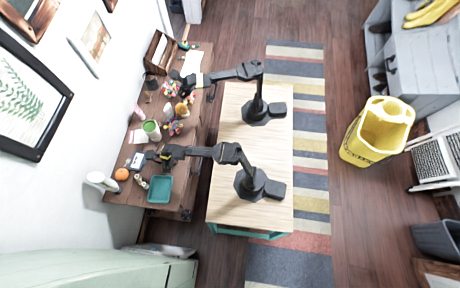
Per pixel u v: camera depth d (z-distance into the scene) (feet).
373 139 7.563
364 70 8.765
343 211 6.721
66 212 3.428
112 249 4.778
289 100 5.380
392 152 5.930
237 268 6.167
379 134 7.454
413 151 6.894
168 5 9.850
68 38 3.057
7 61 2.466
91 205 3.972
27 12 2.633
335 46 9.271
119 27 4.166
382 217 6.652
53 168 3.090
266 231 6.514
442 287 5.631
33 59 2.628
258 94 4.523
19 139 2.607
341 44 9.306
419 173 6.632
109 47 3.834
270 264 6.187
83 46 3.268
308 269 6.134
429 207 6.777
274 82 8.598
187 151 3.603
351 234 6.475
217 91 8.484
